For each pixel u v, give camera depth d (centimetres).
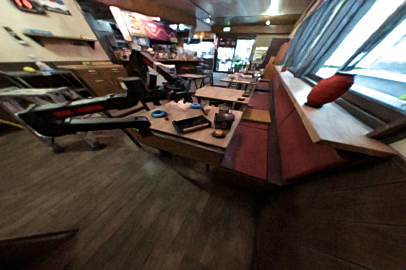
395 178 25.2
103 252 63.0
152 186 95.0
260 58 573.0
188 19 397.4
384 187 26.2
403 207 22.6
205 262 61.5
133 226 72.8
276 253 48.7
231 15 384.6
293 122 74.1
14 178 95.8
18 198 83.4
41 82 163.4
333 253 30.1
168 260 61.5
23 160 111.2
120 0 268.6
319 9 160.2
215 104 213.9
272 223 59.7
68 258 60.6
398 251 21.0
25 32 139.2
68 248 63.7
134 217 76.8
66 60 175.8
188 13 386.3
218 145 53.6
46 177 97.7
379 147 27.7
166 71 61.8
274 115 138.4
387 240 22.7
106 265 59.2
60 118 33.6
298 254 39.2
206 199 88.3
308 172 44.3
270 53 385.0
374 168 29.4
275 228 55.8
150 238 68.5
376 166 29.2
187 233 71.1
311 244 36.4
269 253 52.7
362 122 38.7
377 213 25.6
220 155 54.8
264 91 229.7
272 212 63.9
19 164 107.3
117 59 314.6
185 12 378.0
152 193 90.3
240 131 105.1
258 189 81.3
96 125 40.2
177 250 64.8
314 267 32.9
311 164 43.5
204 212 80.9
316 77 95.3
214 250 65.4
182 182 99.1
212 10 349.7
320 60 103.3
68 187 91.5
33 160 111.7
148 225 73.6
